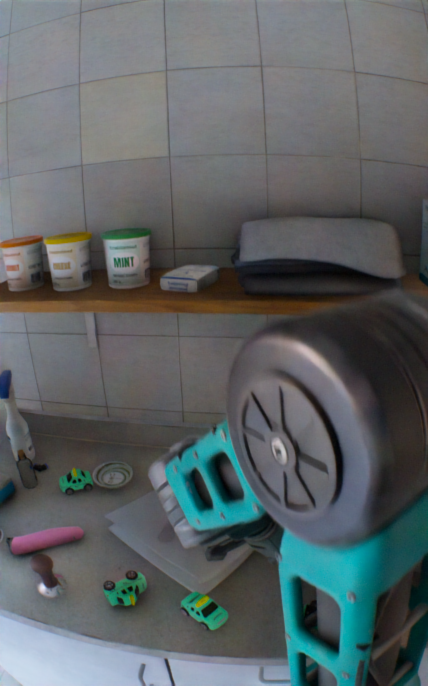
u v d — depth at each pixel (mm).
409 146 727
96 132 822
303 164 787
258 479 177
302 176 796
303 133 762
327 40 671
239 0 663
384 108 707
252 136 782
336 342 134
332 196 801
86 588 636
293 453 150
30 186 887
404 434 121
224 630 550
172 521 341
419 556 150
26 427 984
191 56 732
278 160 792
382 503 121
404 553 143
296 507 157
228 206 844
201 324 948
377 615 145
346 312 157
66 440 1095
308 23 662
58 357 1039
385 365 130
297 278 662
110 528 784
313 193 806
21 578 640
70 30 731
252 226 648
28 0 700
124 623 565
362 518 126
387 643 163
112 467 967
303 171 792
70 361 1038
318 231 625
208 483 266
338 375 128
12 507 831
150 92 774
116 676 649
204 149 807
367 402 122
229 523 259
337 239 616
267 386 158
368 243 608
